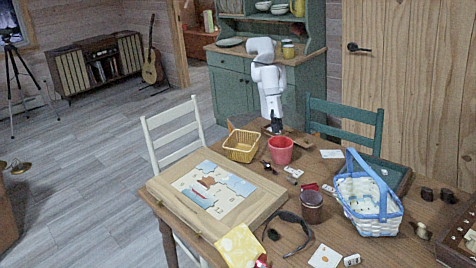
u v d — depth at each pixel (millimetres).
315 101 1698
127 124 3623
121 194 2507
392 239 1029
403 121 2050
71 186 2695
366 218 989
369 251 998
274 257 1011
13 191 2746
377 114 1466
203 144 1948
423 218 1093
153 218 2222
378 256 983
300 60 2321
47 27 4450
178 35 4202
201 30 5510
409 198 1169
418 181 1239
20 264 2035
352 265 963
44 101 4577
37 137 3644
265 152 1536
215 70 3039
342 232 1065
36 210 2474
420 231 1031
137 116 3781
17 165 3099
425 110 1958
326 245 1028
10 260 2078
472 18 1711
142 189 1408
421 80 1919
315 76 2511
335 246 1021
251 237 1036
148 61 4395
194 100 1898
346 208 1036
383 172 1271
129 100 4281
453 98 1861
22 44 4348
